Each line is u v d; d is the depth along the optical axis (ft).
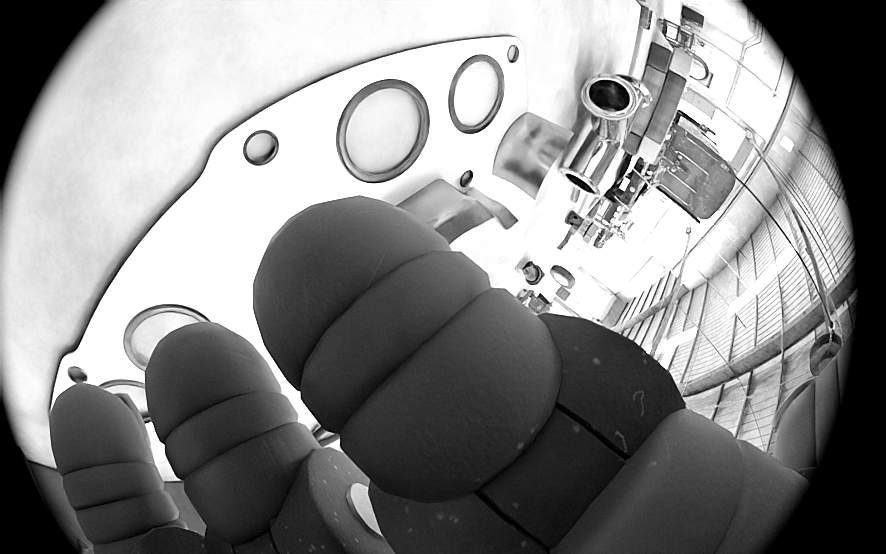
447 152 0.353
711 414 13.904
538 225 0.956
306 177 0.237
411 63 0.209
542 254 1.394
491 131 0.381
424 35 0.191
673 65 0.513
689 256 32.417
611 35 0.346
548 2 0.205
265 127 0.169
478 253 0.712
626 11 0.275
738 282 19.424
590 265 81.496
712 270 28.824
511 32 0.238
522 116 0.398
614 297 76.981
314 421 0.714
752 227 17.003
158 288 0.173
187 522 0.270
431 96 0.261
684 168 14.499
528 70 0.321
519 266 1.166
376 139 0.268
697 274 32.634
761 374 8.549
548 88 0.390
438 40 0.205
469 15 0.190
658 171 12.055
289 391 0.499
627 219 42.117
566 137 0.370
